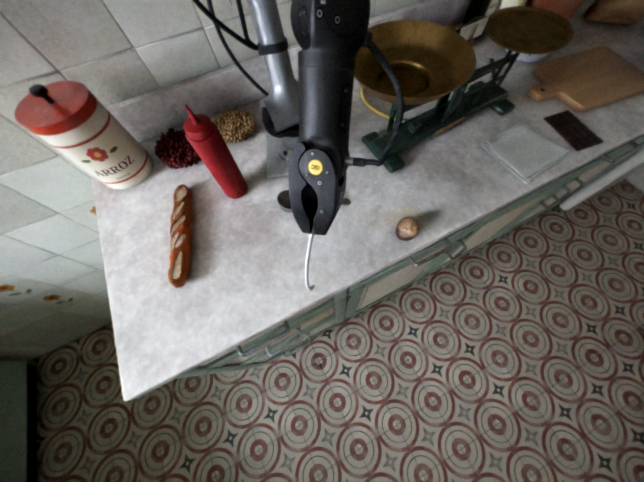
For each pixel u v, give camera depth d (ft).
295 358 4.052
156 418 3.789
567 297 4.287
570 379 3.798
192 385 3.951
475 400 3.731
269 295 1.542
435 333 4.128
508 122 2.054
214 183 1.912
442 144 1.986
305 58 0.848
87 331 4.251
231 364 2.495
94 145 1.584
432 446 3.528
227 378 3.972
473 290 4.392
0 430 3.276
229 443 3.628
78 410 3.873
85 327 4.126
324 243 1.672
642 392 3.701
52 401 3.937
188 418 3.773
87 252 2.899
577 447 3.470
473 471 3.404
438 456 3.481
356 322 4.245
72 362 4.159
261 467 3.503
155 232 1.755
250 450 3.586
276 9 1.261
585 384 3.765
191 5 1.654
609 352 3.927
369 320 4.251
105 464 3.588
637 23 2.524
